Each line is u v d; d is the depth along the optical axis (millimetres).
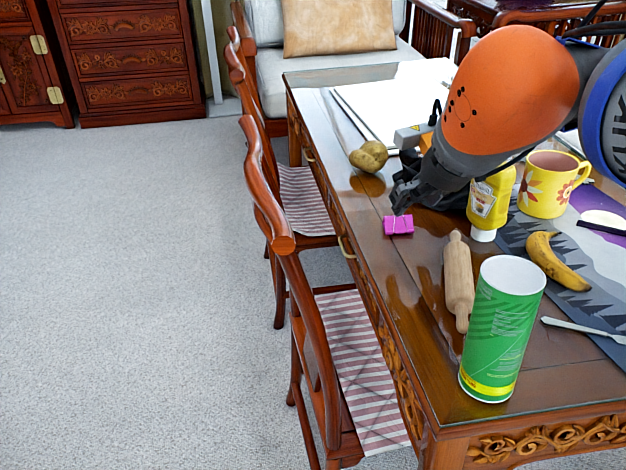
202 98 2878
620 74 426
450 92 629
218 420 1279
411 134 778
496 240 917
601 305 778
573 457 1181
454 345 731
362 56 2265
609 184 1075
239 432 1250
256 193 695
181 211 2071
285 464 1180
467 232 953
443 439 630
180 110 2797
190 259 1812
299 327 1098
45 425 1286
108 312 1605
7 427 1286
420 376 688
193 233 1942
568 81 553
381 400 930
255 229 1952
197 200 2137
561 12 1768
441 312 785
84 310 1616
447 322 768
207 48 2947
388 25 2259
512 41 543
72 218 2052
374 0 2211
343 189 1092
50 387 1379
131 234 1949
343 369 987
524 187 963
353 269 1044
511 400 655
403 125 1295
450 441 650
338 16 2194
